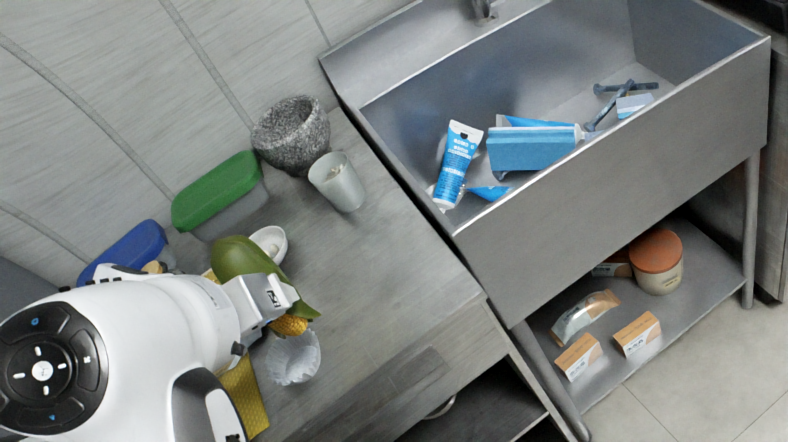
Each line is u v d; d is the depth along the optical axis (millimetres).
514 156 1096
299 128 821
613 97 1196
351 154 914
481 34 1020
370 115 960
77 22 615
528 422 1117
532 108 1206
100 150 717
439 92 1030
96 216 762
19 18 581
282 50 855
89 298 253
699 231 1627
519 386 1160
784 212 1290
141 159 776
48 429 231
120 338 255
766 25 1023
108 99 688
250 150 917
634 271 1474
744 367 1567
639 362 1424
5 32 581
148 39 685
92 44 638
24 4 577
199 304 355
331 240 814
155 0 662
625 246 1615
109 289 272
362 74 973
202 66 769
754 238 1403
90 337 243
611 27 1208
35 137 650
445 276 763
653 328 1417
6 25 578
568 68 1203
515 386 1160
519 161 1107
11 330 230
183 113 788
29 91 621
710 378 1556
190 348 325
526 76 1144
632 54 1299
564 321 1449
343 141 935
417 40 1008
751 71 981
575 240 947
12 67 599
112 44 654
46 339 233
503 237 830
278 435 649
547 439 1392
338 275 777
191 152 835
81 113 672
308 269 787
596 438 1485
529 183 803
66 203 719
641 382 1562
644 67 1306
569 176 846
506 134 1085
